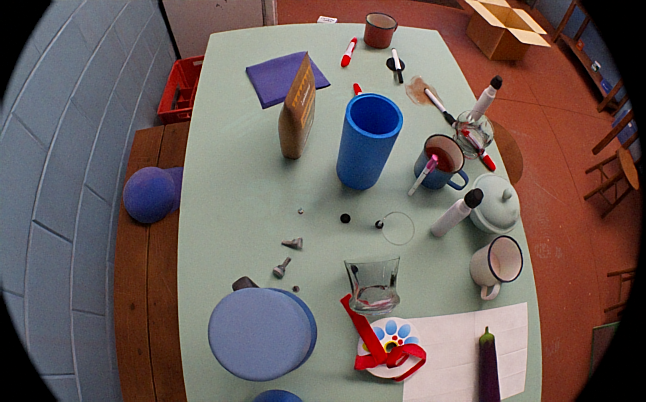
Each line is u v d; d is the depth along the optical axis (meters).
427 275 0.520
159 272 0.791
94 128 0.795
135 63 1.052
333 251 0.536
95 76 0.756
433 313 0.491
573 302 1.171
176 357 0.693
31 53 0.395
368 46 0.767
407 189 0.589
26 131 0.443
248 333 0.195
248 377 0.182
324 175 0.596
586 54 2.073
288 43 0.761
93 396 0.530
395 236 0.550
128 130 1.056
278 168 0.599
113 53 0.852
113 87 0.901
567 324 1.119
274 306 0.204
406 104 0.681
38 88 0.465
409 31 0.817
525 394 0.404
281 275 0.501
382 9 2.099
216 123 0.641
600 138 1.733
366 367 0.403
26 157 0.451
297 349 0.192
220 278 0.508
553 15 2.465
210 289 0.498
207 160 0.603
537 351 0.444
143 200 0.787
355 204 0.573
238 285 0.321
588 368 0.968
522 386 0.413
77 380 0.492
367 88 0.696
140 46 1.073
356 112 0.486
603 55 1.812
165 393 0.641
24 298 0.392
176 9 1.233
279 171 0.596
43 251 0.506
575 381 0.949
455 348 0.462
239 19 1.396
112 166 0.925
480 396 0.397
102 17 0.710
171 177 0.880
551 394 0.947
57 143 0.589
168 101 1.360
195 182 0.581
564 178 1.511
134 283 0.770
